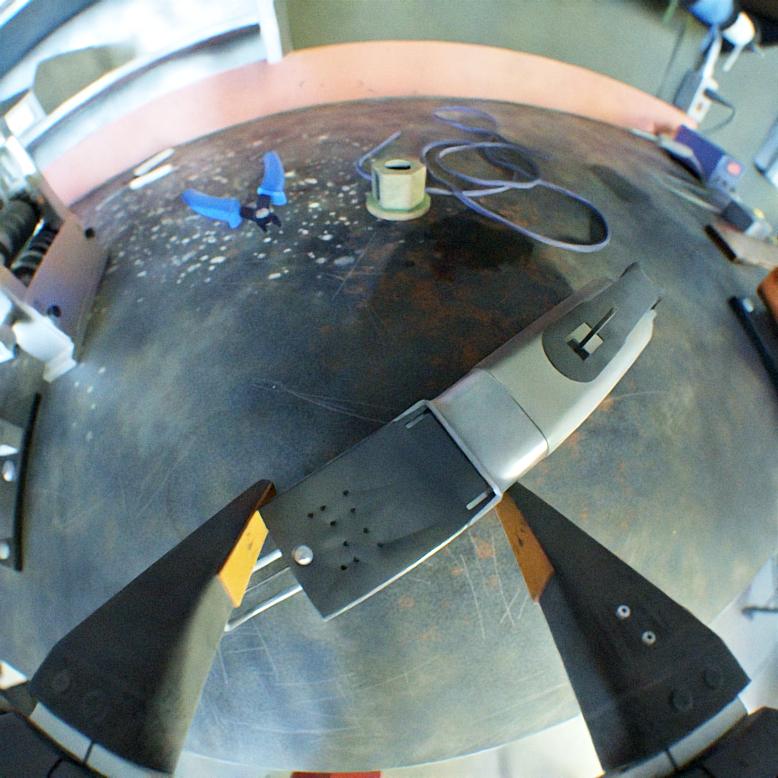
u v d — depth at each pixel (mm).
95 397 137
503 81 323
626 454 114
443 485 78
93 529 104
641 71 249
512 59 283
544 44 254
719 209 254
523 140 269
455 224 183
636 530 99
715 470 104
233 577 58
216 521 70
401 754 65
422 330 146
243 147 282
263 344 146
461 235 177
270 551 105
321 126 293
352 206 196
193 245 191
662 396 126
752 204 473
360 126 284
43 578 86
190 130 316
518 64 290
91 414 132
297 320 152
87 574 93
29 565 88
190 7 144
